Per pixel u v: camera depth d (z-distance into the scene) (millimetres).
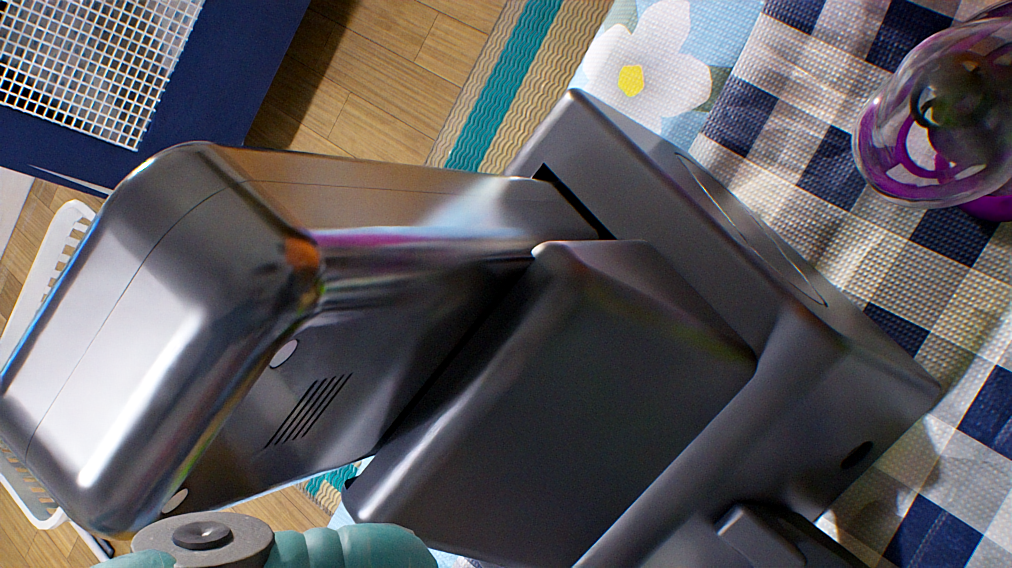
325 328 146
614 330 196
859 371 222
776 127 284
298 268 137
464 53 1538
